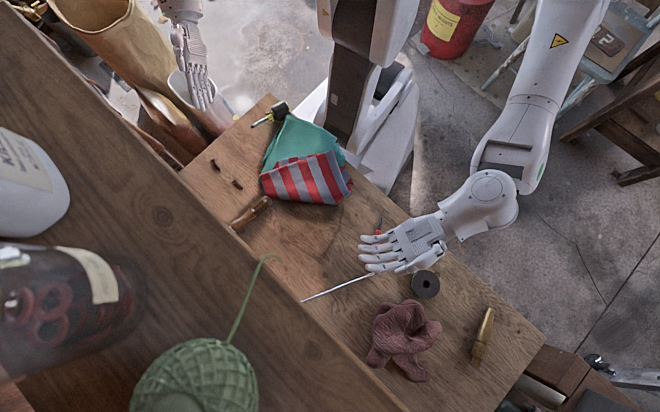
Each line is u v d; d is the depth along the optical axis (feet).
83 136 0.899
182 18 1.962
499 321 2.132
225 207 2.329
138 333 0.773
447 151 5.300
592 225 4.992
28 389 0.745
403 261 1.738
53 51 0.970
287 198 2.296
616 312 4.680
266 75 5.663
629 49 4.043
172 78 4.420
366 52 2.305
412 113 4.101
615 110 4.297
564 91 1.535
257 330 0.774
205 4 6.038
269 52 5.777
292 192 2.278
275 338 0.769
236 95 5.565
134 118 5.472
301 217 2.308
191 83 2.074
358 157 4.232
